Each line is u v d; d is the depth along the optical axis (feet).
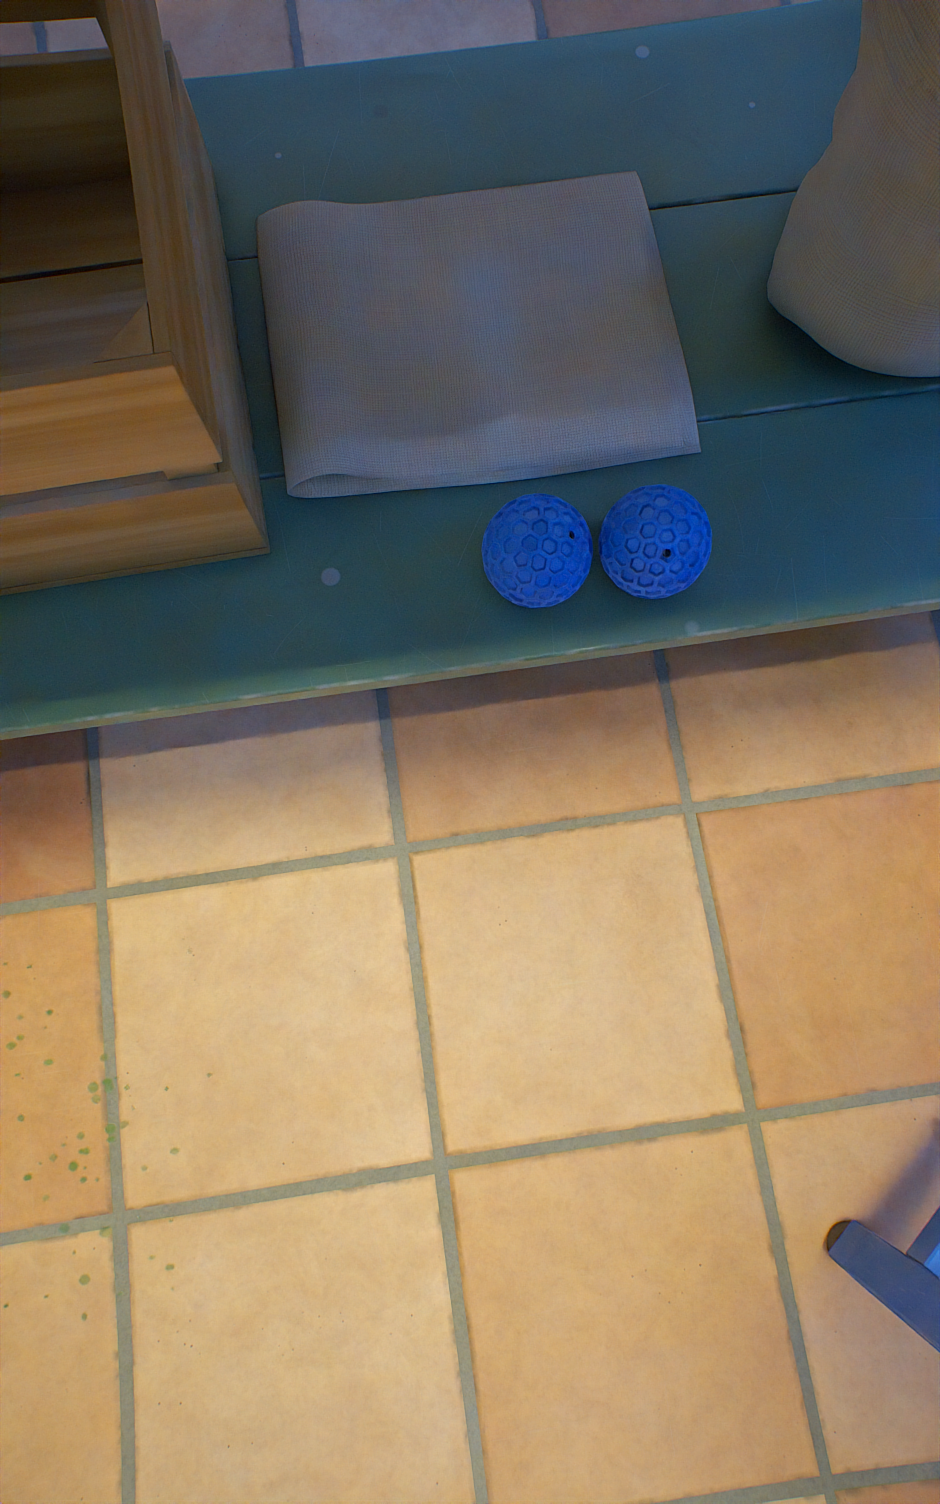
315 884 2.630
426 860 2.646
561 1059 2.536
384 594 2.049
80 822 2.662
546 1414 2.360
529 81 2.336
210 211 2.096
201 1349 2.384
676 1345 2.395
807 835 2.673
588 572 1.945
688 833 2.674
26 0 1.851
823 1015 2.568
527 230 2.221
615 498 2.103
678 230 2.250
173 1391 2.364
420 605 2.045
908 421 2.148
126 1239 2.440
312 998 2.565
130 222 2.209
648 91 2.332
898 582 2.065
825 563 2.073
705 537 1.885
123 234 2.202
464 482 2.102
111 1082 2.513
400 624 2.035
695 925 2.615
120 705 1.990
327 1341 2.390
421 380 2.137
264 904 2.617
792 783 2.705
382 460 2.082
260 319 2.189
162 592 2.045
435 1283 2.420
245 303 2.198
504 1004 2.565
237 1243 2.435
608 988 2.576
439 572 2.062
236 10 3.257
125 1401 2.363
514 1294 2.415
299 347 2.082
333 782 2.692
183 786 2.687
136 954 2.586
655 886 2.637
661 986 2.579
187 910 2.612
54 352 2.135
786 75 2.345
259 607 2.040
